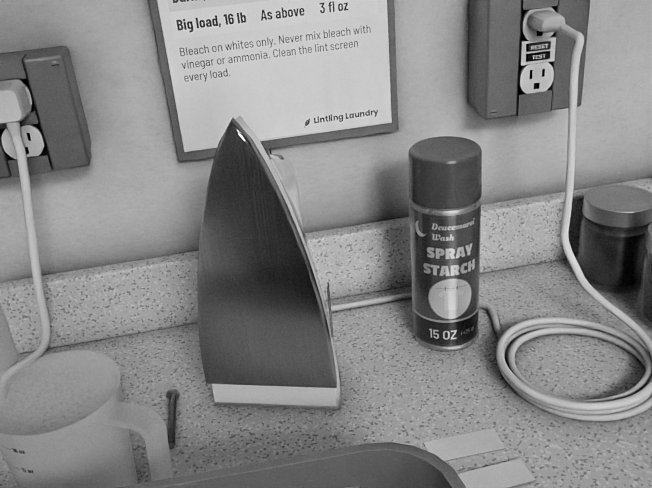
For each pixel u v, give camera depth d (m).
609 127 0.802
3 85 0.598
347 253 0.771
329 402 0.623
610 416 0.588
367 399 0.641
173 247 0.766
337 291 0.790
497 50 0.680
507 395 0.630
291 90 0.700
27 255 0.739
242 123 0.525
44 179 0.707
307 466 0.429
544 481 0.541
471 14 0.706
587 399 0.617
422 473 0.425
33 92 0.617
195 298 0.760
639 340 0.684
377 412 0.625
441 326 0.681
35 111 0.626
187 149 0.706
